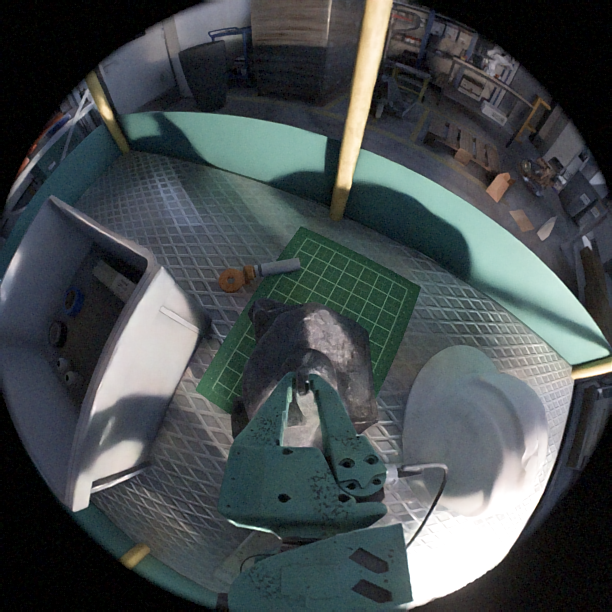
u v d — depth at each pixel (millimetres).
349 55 1505
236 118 297
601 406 573
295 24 1000
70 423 203
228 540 214
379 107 1645
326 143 284
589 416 640
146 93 1542
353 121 211
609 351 195
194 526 217
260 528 71
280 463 77
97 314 311
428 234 338
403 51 2412
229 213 390
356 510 59
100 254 351
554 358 323
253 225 382
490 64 1171
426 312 344
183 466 253
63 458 133
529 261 246
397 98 1679
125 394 179
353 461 79
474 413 203
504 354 325
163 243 366
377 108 1659
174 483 241
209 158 419
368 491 67
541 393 298
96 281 332
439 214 293
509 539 183
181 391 290
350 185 317
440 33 1478
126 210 394
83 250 339
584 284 1103
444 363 305
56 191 328
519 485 137
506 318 348
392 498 249
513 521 203
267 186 414
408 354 322
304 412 168
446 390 280
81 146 329
